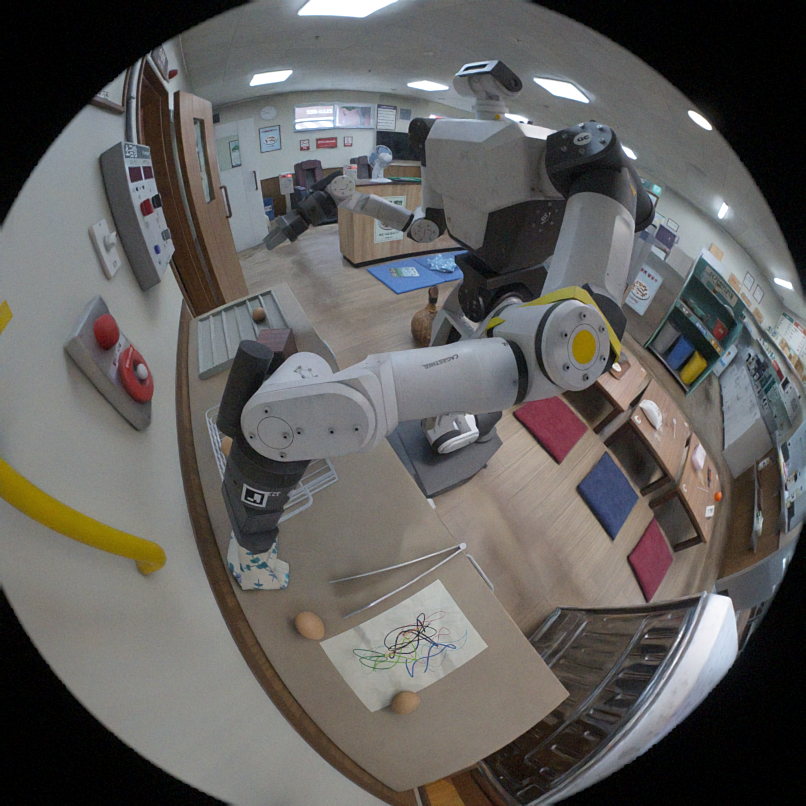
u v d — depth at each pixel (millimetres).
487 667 288
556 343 174
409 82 1959
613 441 1393
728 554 655
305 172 3248
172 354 551
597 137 119
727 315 1143
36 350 85
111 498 180
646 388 1394
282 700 211
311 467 502
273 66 896
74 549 87
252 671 222
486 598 369
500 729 191
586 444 1472
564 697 211
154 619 141
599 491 1230
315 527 436
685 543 862
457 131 259
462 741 183
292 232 564
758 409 814
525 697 234
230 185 2169
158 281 422
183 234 1021
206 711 89
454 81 193
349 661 298
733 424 1346
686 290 1638
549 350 179
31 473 62
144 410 297
